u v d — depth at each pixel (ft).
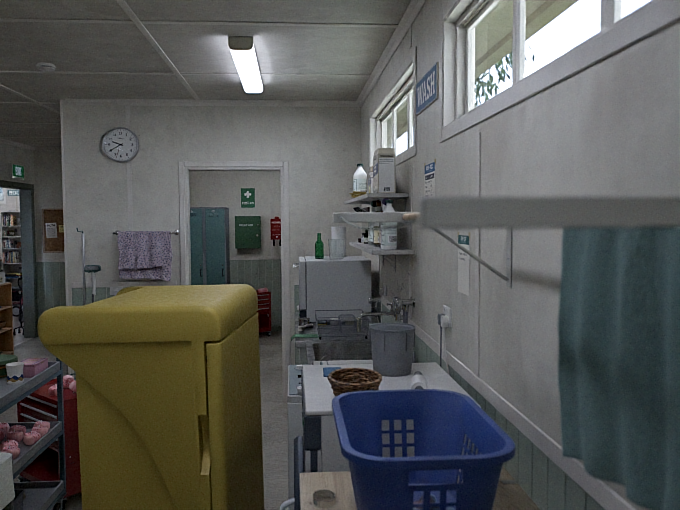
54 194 29.449
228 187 29.997
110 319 7.799
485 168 6.650
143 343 7.847
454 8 7.811
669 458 2.588
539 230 5.216
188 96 17.388
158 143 17.981
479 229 6.851
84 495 8.059
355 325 13.561
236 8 10.176
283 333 18.518
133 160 17.958
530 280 5.424
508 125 5.934
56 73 14.479
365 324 13.185
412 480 5.710
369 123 16.238
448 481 5.572
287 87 16.280
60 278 29.665
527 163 5.466
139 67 14.060
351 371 6.966
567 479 4.698
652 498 2.810
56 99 17.706
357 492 4.472
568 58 4.588
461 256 7.606
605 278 3.141
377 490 4.264
